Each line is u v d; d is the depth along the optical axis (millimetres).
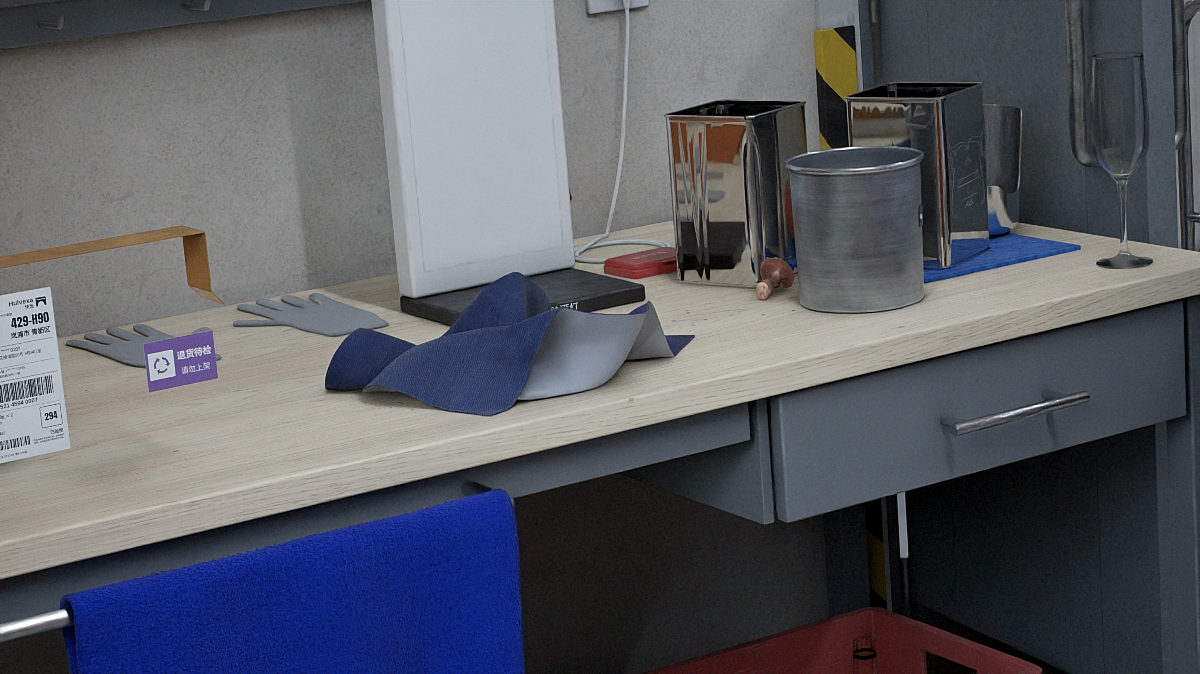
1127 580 2994
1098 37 2874
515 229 2768
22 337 2026
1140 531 2956
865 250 2553
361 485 2182
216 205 2850
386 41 2662
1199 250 6652
